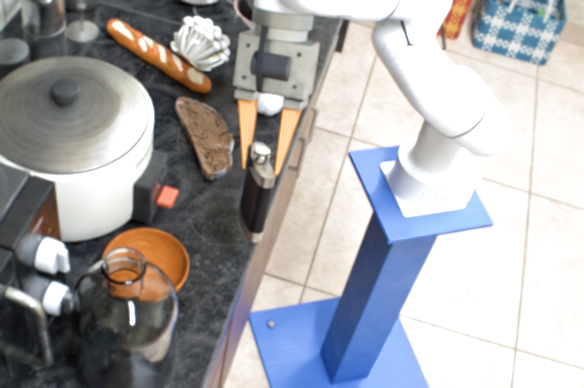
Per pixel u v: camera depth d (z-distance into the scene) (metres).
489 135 1.195
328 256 2.270
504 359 2.130
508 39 2.959
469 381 2.069
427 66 1.087
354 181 2.473
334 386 1.990
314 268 2.236
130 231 1.127
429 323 2.172
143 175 1.130
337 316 1.886
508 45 2.978
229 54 1.489
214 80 1.436
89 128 1.064
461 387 2.054
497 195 2.529
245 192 1.109
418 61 1.095
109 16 1.511
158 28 1.509
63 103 1.075
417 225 1.440
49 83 1.107
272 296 2.154
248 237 1.103
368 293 1.684
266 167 1.070
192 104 1.365
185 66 1.411
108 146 1.059
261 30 0.994
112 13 1.519
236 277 1.168
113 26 1.456
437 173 1.416
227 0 1.598
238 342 1.899
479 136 1.186
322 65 1.510
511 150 2.678
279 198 1.787
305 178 2.450
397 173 1.450
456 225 1.454
